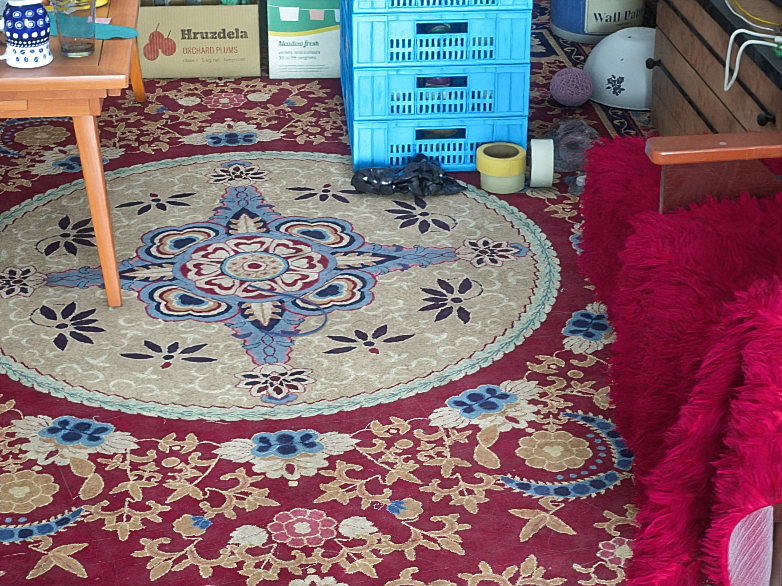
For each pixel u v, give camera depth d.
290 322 3.556
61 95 3.368
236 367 3.396
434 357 3.432
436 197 4.088
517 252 3.837
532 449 3.142
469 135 4.172
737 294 2.430
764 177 2.942
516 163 4.066
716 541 2.362
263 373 3.376
